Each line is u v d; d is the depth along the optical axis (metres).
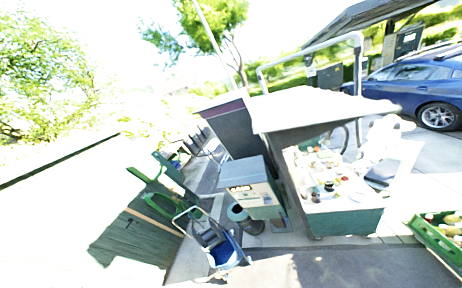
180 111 7.427
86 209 1.348
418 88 2.554
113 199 1.577
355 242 1.530
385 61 5.731
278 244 1.745
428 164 2.050
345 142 1.891
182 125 7.245
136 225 1.693
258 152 2.285
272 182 1.286
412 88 2.680
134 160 1.963
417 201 1.686
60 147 1.231
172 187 2.318
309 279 1.390
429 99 2.435
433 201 1.636
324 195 1.313
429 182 1.831
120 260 1.444
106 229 1.430
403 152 1.437
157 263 1.759
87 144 1.415
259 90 7.785
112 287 1.322
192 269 1.799
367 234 1.479
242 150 2.275
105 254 1.358
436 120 2.515
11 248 0.949
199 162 4.469
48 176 1.206
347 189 1.294
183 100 8.720
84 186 1.393
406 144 1.516
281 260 1.593
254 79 15.564
